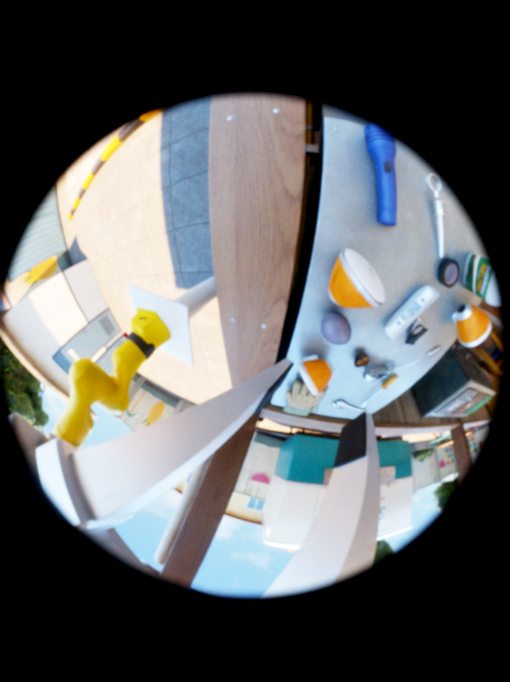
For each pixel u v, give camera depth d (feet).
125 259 4.506
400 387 0.971
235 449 1.615
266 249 0.632
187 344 1.665
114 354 1.041
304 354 1.134
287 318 4.191
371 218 0.357
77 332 5.691
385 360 0.865
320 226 0.502
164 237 3.508
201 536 0.611
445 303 0.347
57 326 3.891
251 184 0.398
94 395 0.715
